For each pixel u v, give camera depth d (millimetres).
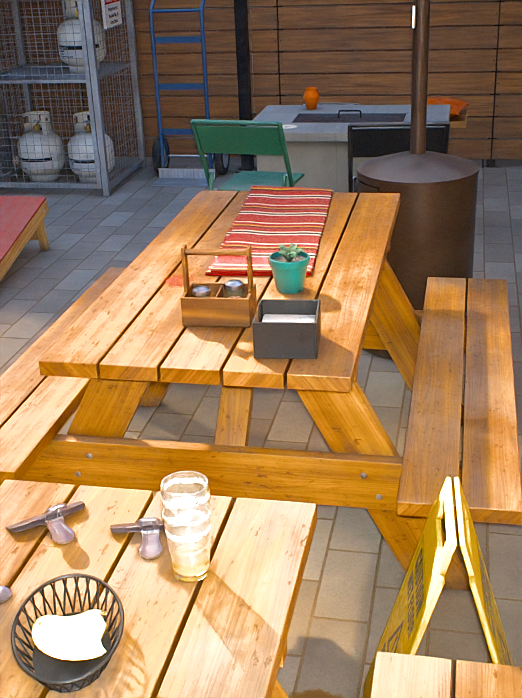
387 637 2191
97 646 1352
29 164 6497
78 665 1350
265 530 1629
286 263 2563
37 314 4591
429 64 6533
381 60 6584
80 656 1335
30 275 5094
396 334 3369
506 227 5511
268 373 2180
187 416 3607
